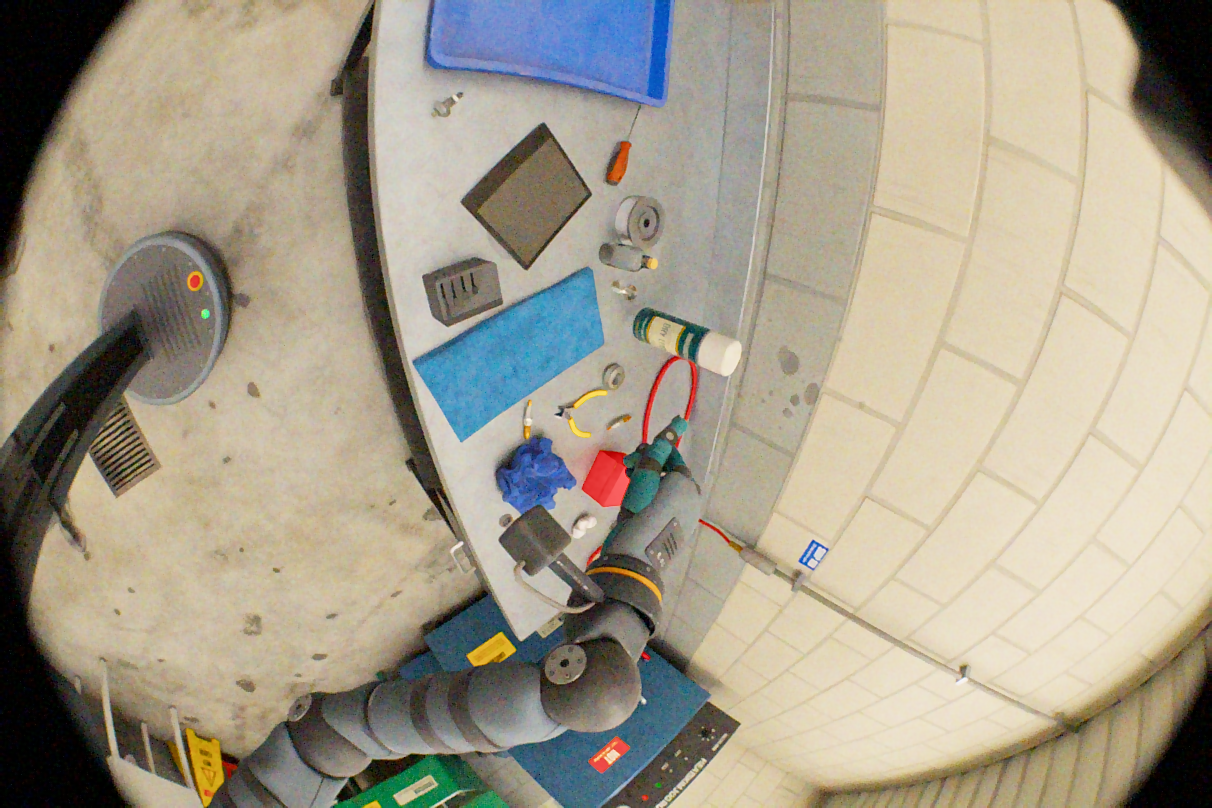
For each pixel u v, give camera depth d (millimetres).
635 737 1364
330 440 1082
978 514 557
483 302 400
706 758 1272
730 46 521
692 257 752
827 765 1299
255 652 900
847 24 361
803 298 717
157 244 301
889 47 339
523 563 157
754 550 1075
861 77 414
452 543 1757
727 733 1384
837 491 824
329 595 1232
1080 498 347
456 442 508
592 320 601
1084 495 338
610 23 347
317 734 133
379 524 1368
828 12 366
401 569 1542
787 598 1081
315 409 1001
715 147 645
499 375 510
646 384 825
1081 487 344
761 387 880
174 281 380
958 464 575
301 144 612
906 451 661
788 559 1019
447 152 322
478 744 148
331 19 421
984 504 542
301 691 1143
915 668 765
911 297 551
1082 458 339
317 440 1039
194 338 476
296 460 988
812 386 781
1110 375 262
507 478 579
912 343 582
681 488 287
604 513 933
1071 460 362
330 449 1092
